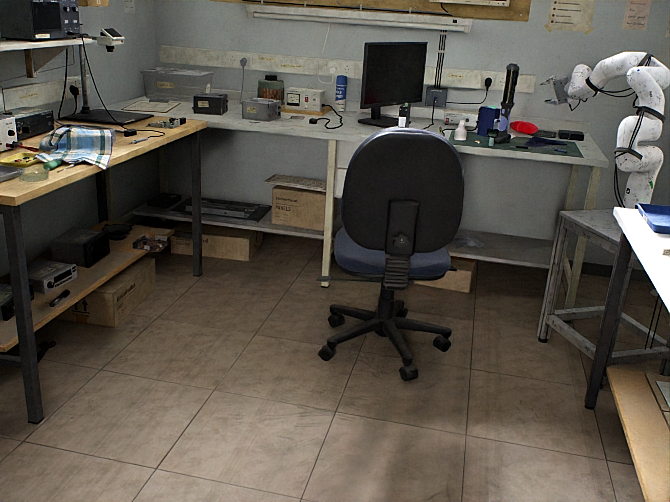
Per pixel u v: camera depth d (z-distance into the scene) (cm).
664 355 262.4
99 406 229.6
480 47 345.7
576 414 241.8
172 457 206.9
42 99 286.6
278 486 197.5
